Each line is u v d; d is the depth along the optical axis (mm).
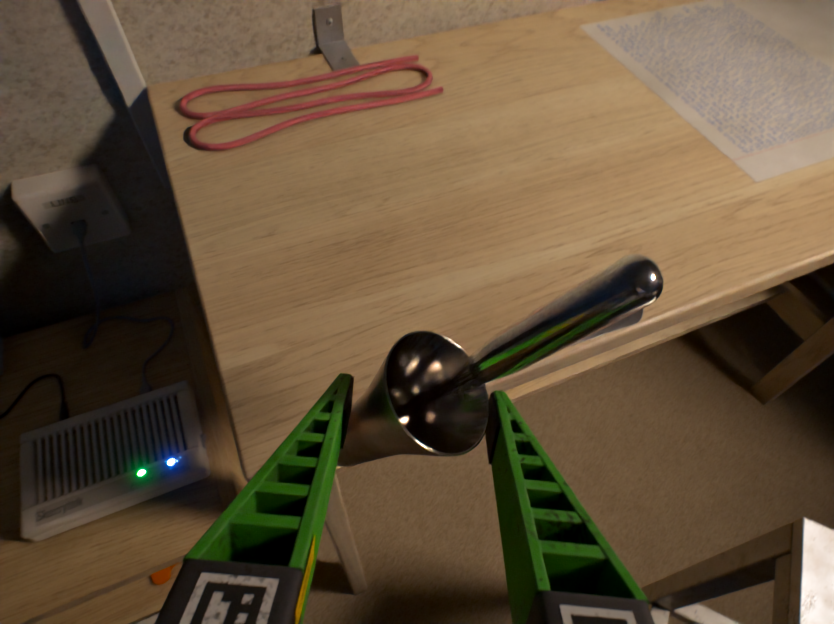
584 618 111
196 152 487
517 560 133
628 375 1238
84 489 572
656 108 557
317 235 435
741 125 545
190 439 608
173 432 620
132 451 605
